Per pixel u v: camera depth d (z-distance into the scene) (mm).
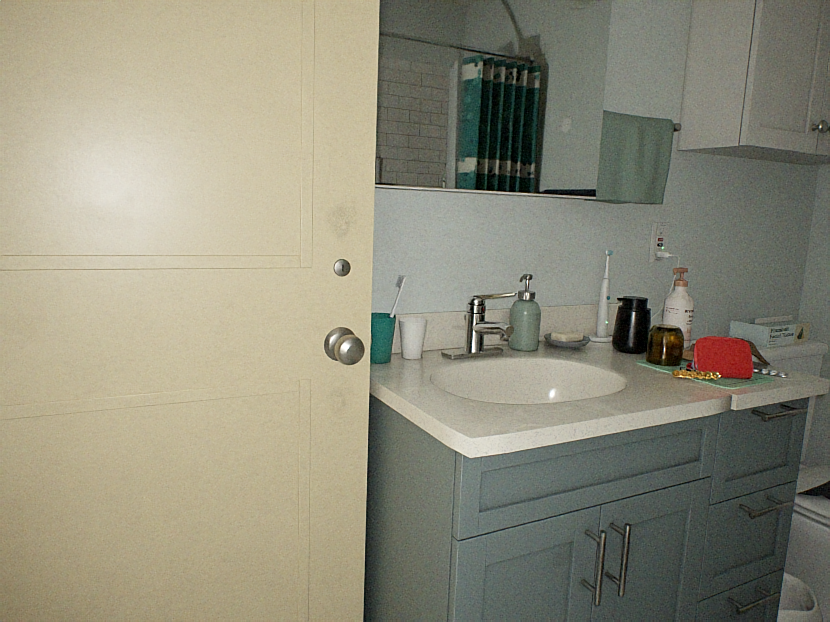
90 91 899
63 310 929
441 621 1015
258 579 1139
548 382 1436
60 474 964
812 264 2126
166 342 1001
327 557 1194
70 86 887
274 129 1021
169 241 978
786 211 2047
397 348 1419
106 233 938
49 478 958
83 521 990
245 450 1088
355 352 1077
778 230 2043
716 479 1249
